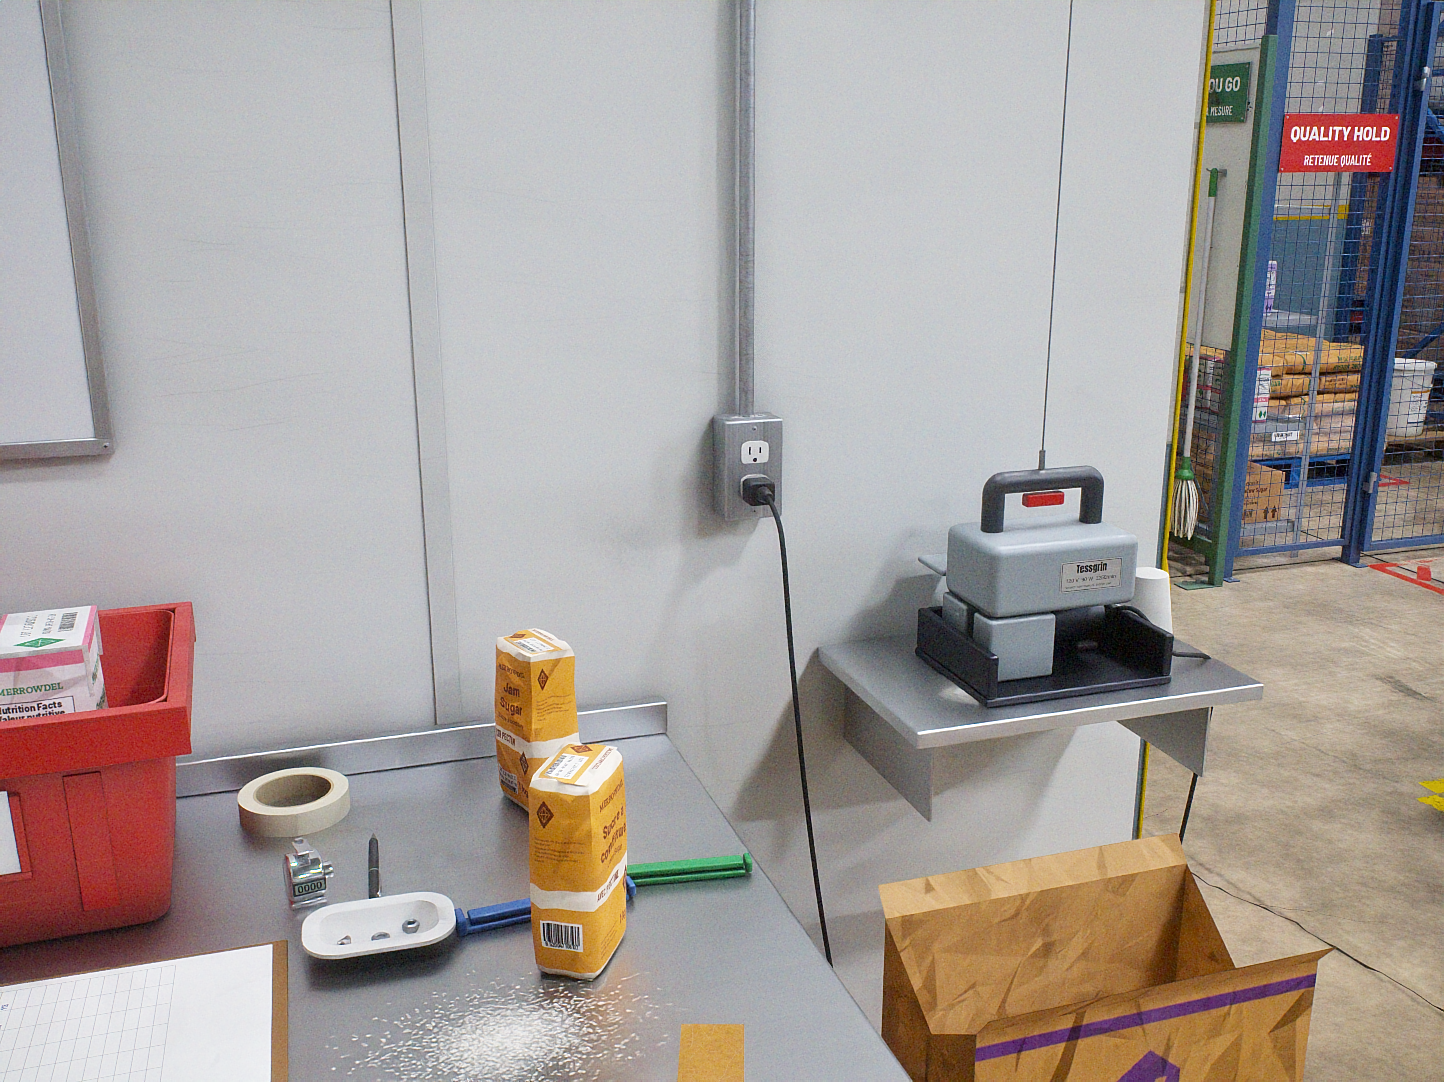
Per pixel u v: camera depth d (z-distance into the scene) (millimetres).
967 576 1567
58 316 1328
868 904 1829
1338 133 4878
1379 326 5147
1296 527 5467
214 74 1331
